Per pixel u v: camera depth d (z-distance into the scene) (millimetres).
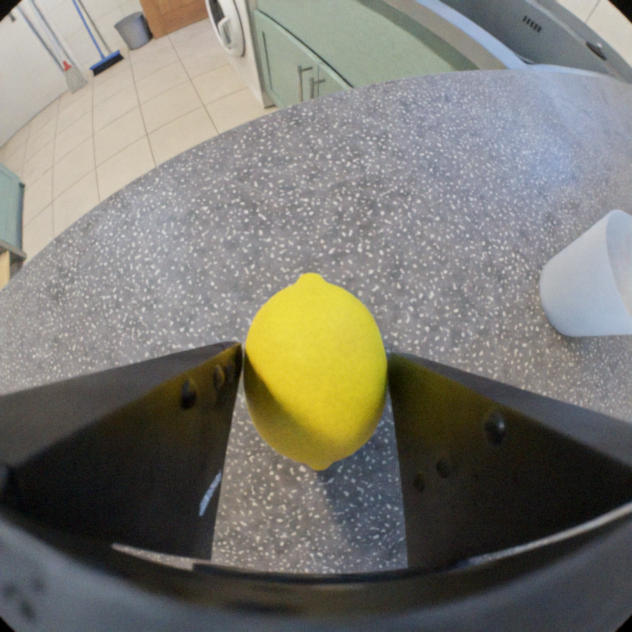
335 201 155
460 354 141
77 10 807
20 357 141
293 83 832
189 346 143
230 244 151
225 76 1295
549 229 154
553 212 157
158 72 1336
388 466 133
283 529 127
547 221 155
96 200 1162
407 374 91
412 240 152
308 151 162
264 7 639
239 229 153
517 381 139
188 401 52
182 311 146
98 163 1206
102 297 147
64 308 146
